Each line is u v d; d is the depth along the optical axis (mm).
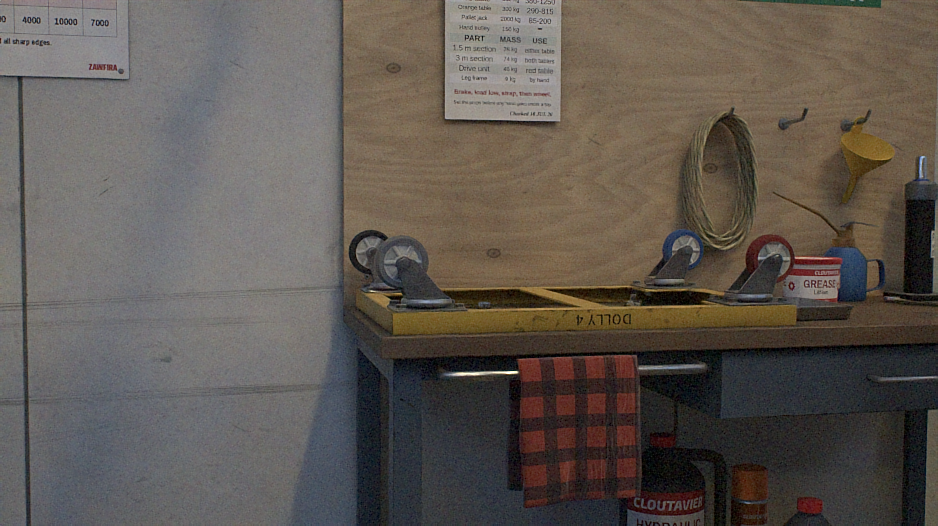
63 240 1744
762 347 1531
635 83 1932
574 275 1925
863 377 1587
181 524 1812
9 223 1724
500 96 1864
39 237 1735
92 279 1758
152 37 1758
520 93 1872
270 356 1831
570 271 1923
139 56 1755
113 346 1771
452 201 1867
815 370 1568
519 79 1871
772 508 2066
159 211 1776
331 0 1821
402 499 1448
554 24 1880
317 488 1862
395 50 1829
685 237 1888
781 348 1556
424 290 1458
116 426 1779
